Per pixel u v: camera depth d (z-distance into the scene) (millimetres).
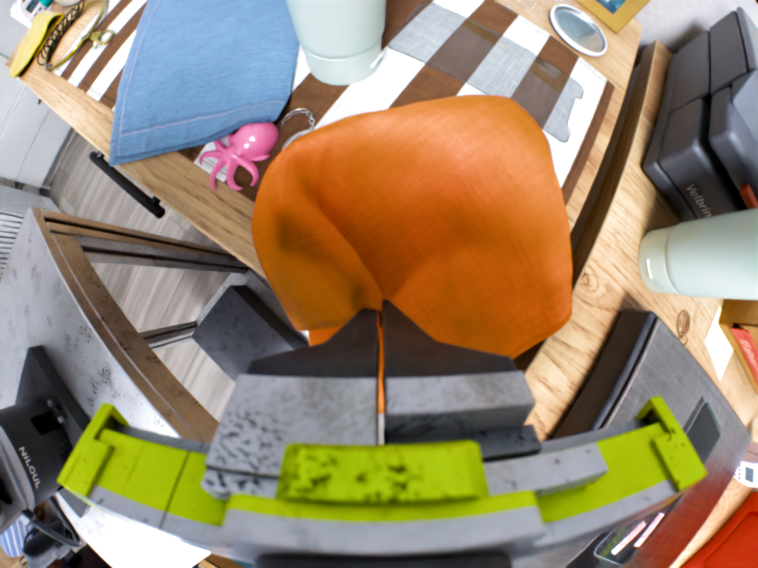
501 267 157
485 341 160
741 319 140
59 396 169
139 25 153
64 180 939
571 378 164
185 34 152
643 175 163
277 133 155
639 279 164
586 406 148
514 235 151
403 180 150
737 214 86
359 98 159
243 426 62
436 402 68
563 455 53
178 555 185
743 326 136
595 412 138
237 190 159
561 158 161
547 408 164
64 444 160
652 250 149
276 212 125
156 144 154
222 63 153
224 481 51
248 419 63
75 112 157
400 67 159
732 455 132
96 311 201
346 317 134
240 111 150
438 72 159
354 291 125
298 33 118
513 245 152
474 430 71
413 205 155
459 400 68
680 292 134
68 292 181
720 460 131
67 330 182
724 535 157
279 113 145
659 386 129
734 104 78
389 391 71
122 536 185
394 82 159
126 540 185
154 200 245
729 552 129
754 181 83
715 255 98
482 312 160
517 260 153
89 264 231
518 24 159
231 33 153
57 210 922
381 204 156
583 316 164
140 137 153
